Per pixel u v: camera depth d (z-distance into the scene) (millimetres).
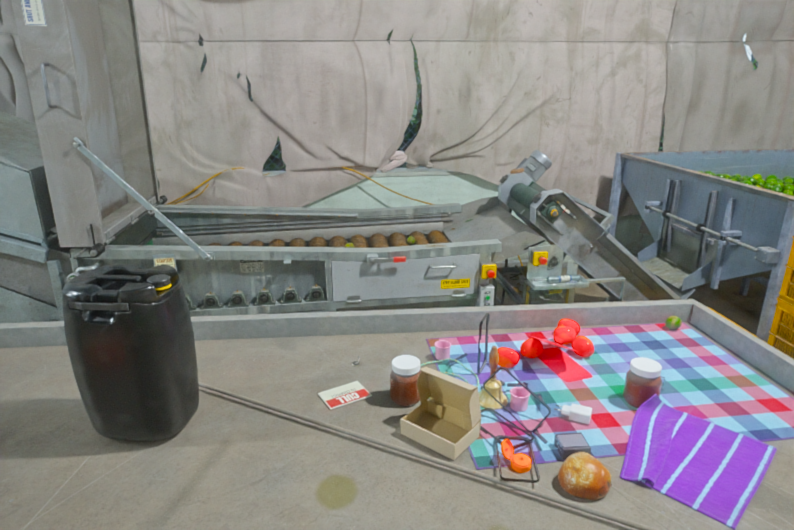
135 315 1116
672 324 1769
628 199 4364
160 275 1194
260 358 1623
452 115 3878
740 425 1303
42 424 1319
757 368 1558
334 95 3744
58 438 1268
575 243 2821
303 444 1244
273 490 1107
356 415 1349
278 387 1472
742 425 1303
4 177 2292
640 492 1098
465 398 1257
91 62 2722
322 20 3597
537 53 3854
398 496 1090
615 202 3952
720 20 3929
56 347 1693
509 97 3916
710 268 2993
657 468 1137
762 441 1246
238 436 1273
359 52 3684
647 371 1329
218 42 3569
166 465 1179
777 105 4153
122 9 2853
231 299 2575
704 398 1412
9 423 1323
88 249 2400
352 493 1097
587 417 1300
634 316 1828
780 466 1169
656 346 1682
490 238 3031
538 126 4011
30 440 1261
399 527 1015
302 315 1746
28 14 2059
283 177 3904
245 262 2572
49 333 1687
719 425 1297
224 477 1143
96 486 1119
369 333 1772
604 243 2844
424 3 3627
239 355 1641
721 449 1216
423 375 1298
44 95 2157
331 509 1058
